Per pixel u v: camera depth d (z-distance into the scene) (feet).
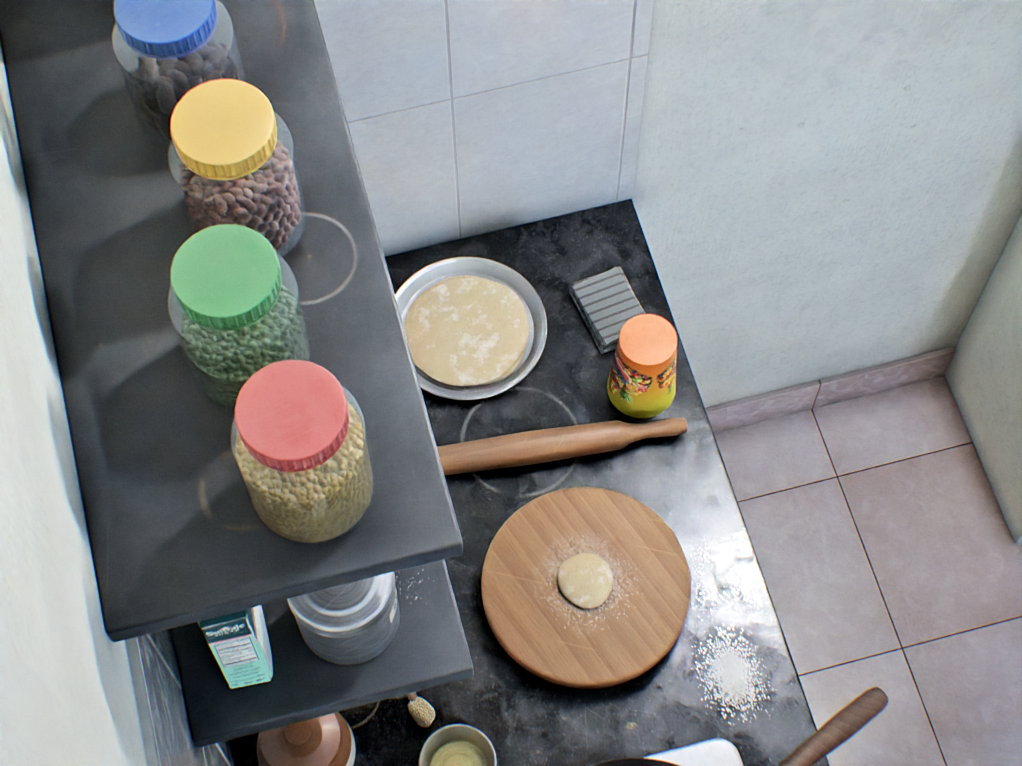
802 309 8.763
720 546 6.641
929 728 9.120
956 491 9.679
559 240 7.215
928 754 9.062
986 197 8.195
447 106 6.364
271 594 4.190
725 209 7.644
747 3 6.328
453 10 5.880
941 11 6.703
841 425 9.856
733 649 6.468
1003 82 7.298
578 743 6.328
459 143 6.598
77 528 4.111
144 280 4.538
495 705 6.391
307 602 4.895
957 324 9.446
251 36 4.862
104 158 4.698
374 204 6.821
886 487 9.694
